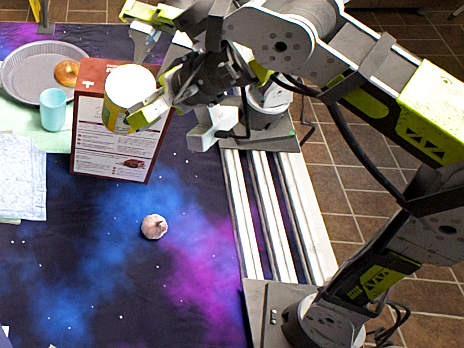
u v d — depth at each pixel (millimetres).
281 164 915
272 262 801
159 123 752
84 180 953
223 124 521
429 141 344
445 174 357
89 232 875
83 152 883
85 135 832
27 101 1064
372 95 352
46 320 775
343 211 1648
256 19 377
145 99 508
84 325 766
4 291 813
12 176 900
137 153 843
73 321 771
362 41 369
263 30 379
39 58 1205
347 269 489
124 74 594
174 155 978
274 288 732
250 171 934
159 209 896
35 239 874
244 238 813
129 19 648
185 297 783
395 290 1462
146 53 640
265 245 833
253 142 933
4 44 1264
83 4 2586
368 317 534
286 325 678
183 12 431
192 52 489
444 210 365
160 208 898
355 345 611
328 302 569
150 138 794
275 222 834
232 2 397
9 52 1240
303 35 358
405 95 343
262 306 730
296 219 836
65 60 1149
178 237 855
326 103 375
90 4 2580
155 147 813
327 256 815
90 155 887
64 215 903
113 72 597
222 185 921
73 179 957
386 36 369
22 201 892
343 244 1570
